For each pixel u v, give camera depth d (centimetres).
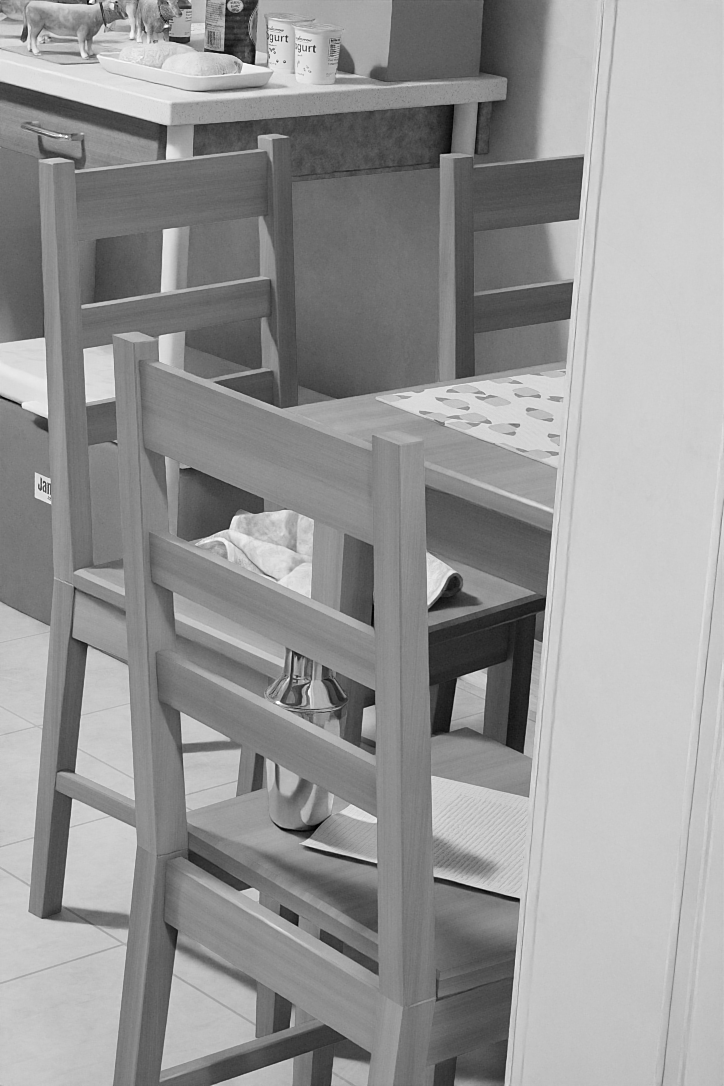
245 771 345.7
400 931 214.6
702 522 171.3
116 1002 306.0
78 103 363.2
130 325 311.0
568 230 381.6
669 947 179.6
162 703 236.6
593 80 172.8
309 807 241.7
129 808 309.8
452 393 272.8
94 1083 288.5
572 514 180.5
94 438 309.6
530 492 242.7
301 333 428.5
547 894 187.5
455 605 304.3
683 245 168.7
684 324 169.7
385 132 377.6
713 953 180.0
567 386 178.9
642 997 182.2
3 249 456.4
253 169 321.5
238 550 305.4
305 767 220.8
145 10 383.9
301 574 295.0
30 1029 298.9
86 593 308.3
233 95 351.5
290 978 229.8
